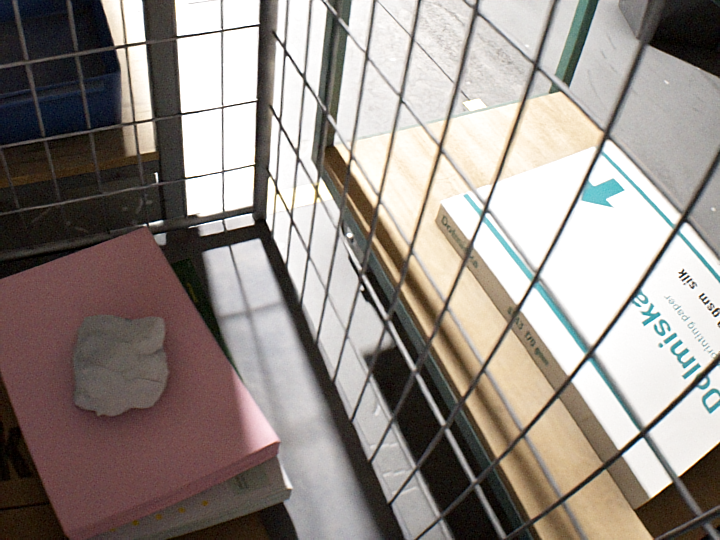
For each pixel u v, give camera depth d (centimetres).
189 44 156.0
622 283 65.8
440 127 95.7
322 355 68.9
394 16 167.1
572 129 94.8
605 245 70.8
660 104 136.1
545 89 141.3
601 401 53.8
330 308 96.2
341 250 105.6
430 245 77.4
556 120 96.6
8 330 61.1
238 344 70.2
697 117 131.7
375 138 93.9
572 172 81.5
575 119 96.7
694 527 18.3
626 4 166.8
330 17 80.3
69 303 64.2
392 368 87.1
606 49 155.2
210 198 115.4
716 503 44.4
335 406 63.6
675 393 52.6
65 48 114.7
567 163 83.0
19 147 94.1
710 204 108.9
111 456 50.6
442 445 76.4
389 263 75.3
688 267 66.4
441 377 64.4
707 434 47.6
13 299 64.3
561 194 78.3
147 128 97.9
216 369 58.4
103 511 46.2
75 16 123.8
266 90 72.6
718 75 145.6
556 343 60.4
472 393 60.4
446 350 65.1
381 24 163.8
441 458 74.8
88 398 52.2
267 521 53.0
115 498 47.3
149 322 56.4
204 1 172.8
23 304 63.8
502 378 61.6
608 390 54.7
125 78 108.3
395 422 79.9
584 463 51.7
